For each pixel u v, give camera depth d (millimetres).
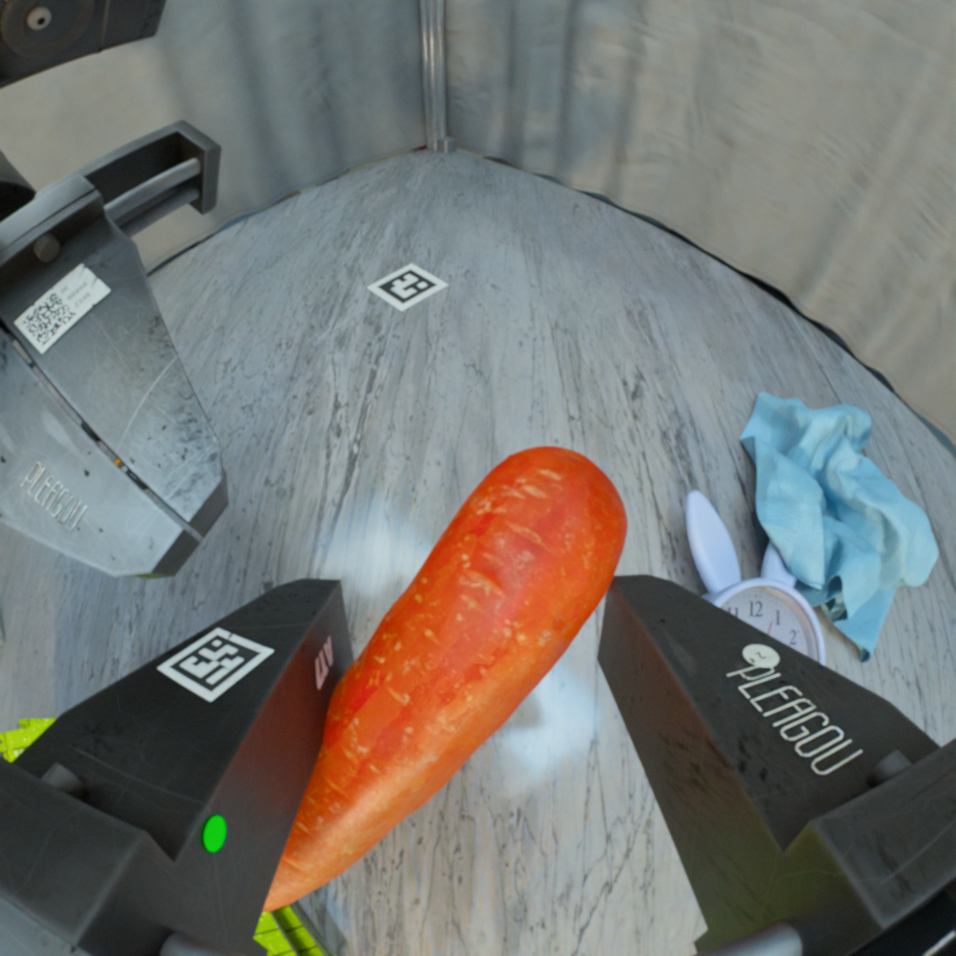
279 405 333
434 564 82
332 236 481
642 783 193
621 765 200
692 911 141
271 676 56
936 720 177
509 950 136
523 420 327
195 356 368
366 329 380
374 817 62
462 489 295
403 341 371
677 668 57
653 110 398
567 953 133
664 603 78
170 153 77
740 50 259
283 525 277
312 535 274
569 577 75
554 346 371
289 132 488
